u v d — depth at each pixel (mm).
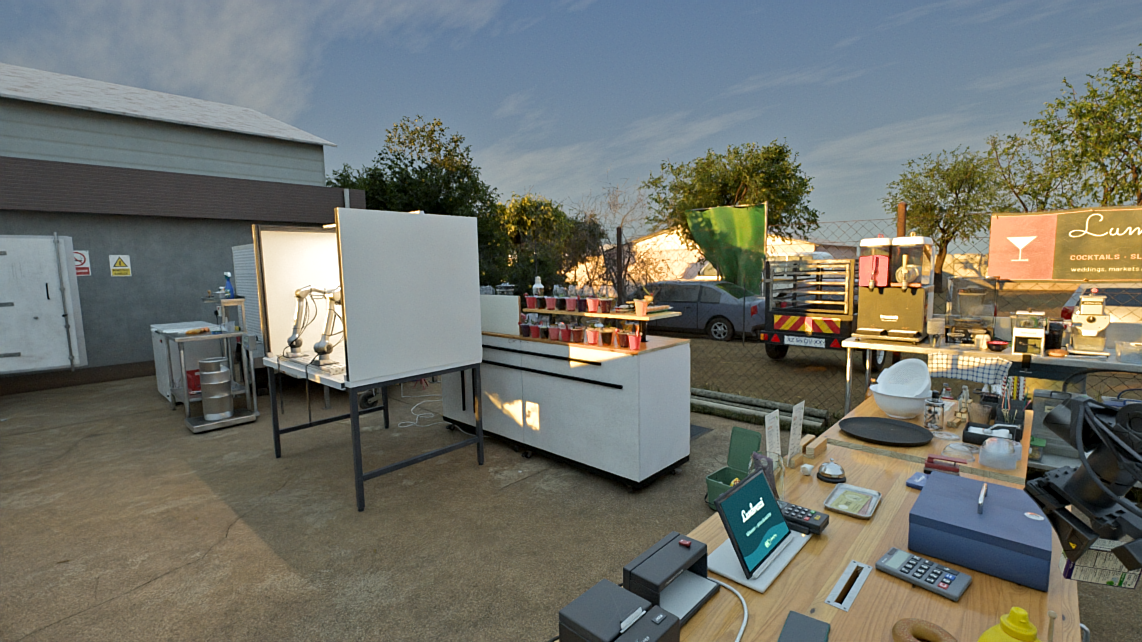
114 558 2614
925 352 3409
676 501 3117
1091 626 1996
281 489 3402
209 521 2984
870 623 978
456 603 2212
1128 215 3179
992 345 3205
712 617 1004
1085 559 794
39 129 6622
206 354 5774
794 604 1037
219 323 7863
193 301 7606
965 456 1789
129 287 7066
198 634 2053
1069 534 782
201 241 7634
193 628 2088
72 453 4168
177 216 7186
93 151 7006
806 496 1510
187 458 4005
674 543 1105
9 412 5465
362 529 2858
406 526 2881
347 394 5960
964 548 1142
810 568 1157
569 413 3518
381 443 4262
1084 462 678
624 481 3228
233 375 5898
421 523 2912
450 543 2695
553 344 3562
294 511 3088
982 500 1198
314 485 3455
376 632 2045
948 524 1159
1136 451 693
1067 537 790
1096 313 3003
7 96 6240
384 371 3110
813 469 1704
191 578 2430
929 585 1066
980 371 3171
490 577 2393
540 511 3026
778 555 1190
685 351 3470
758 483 1266
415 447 4150
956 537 1150
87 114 6940
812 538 1281
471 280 3564
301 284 4073
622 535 2740
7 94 6239
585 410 3410
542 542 2686
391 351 3138
